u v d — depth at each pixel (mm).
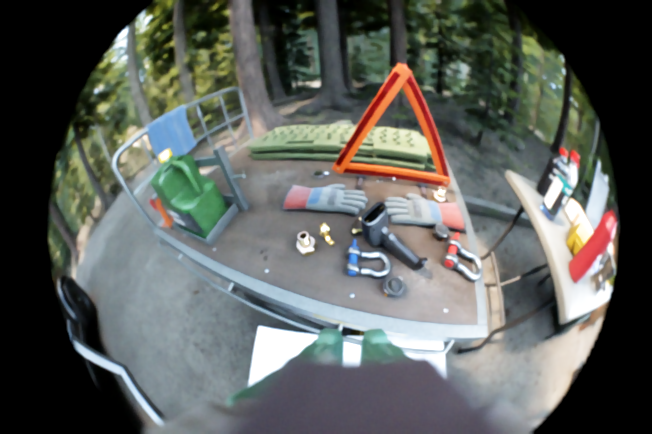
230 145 2934
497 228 1149
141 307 815
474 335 243
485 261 969
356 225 480
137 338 602
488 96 1580
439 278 350
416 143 657
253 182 685
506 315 668
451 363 598
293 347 404
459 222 416
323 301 346
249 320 869
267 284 377
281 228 493
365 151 657
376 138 696
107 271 1023
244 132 2962
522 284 761
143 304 840
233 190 495
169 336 714
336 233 466
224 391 548
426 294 330
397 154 623
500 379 400
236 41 1601
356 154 720
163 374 491
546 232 233
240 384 597
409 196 519
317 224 493
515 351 476
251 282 381
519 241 1012
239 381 610
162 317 803
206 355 686
